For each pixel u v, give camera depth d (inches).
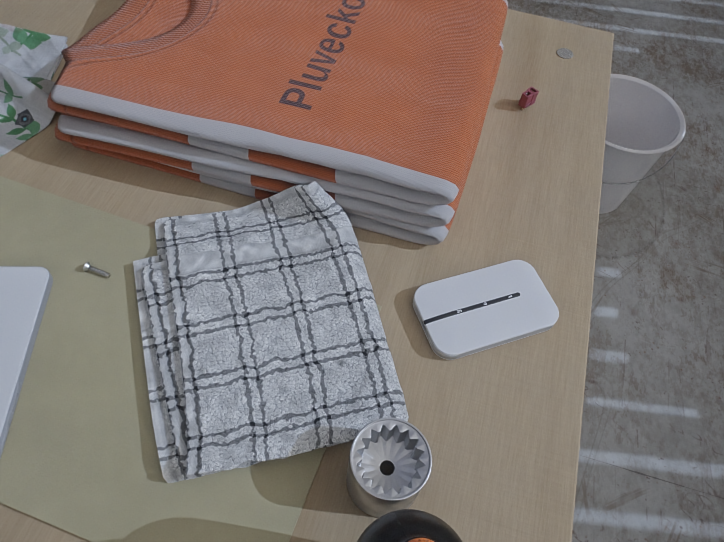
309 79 18.82
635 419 49.16
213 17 20.14
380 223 18.35
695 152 67.69
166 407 14.50
